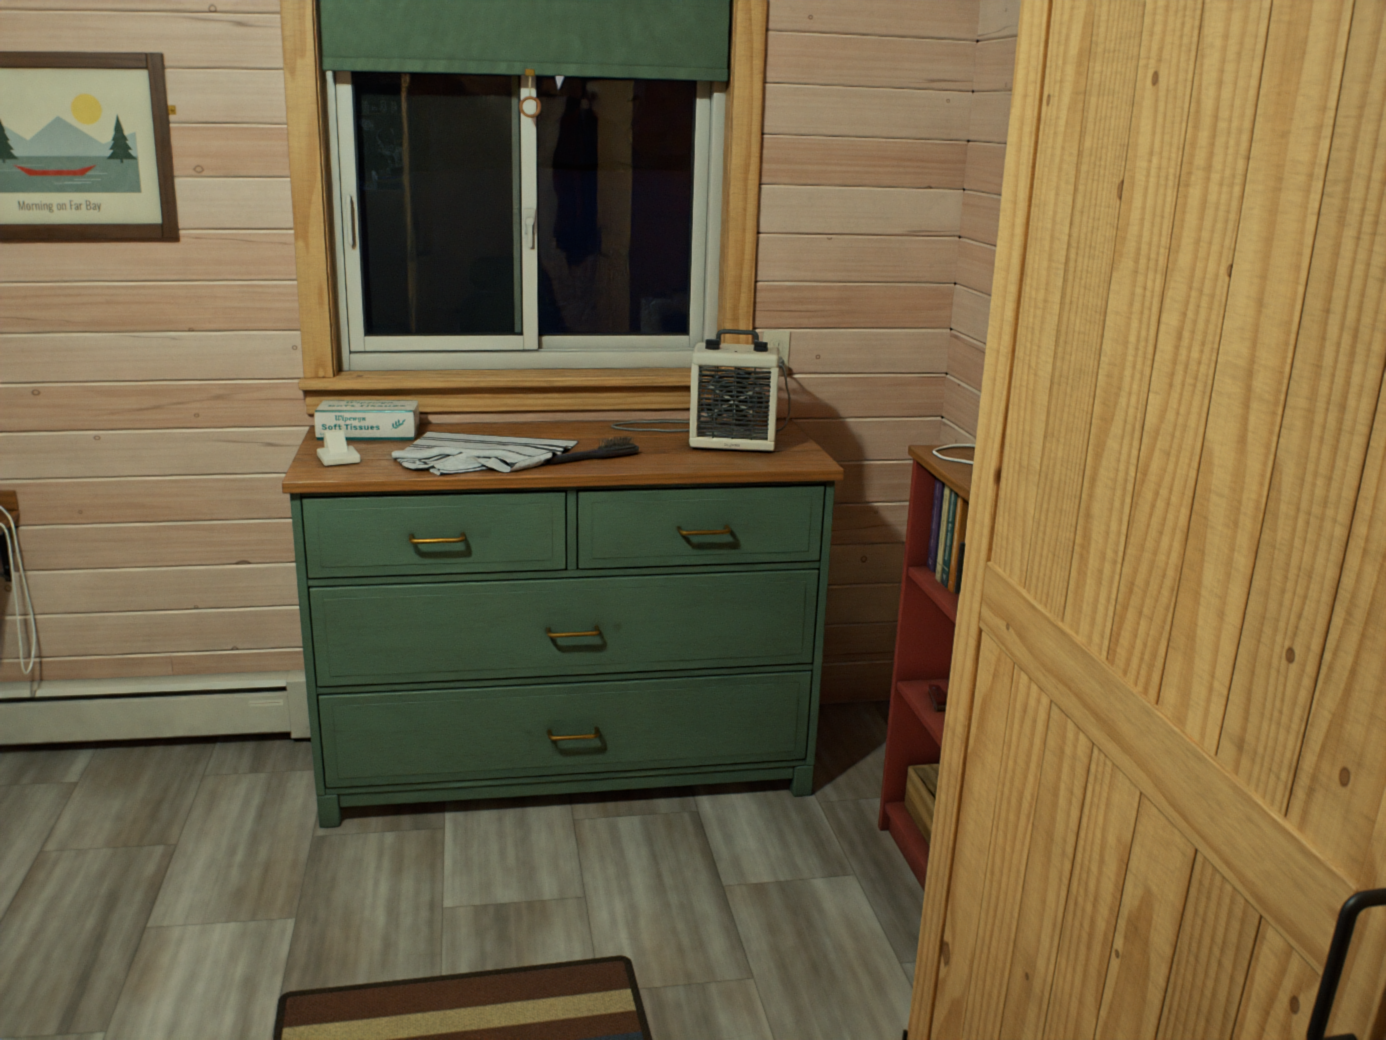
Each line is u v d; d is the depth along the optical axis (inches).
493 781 111.31
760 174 115.66
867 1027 87.51
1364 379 33.25
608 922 98.38
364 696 106.08
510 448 106.05
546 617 106.50
